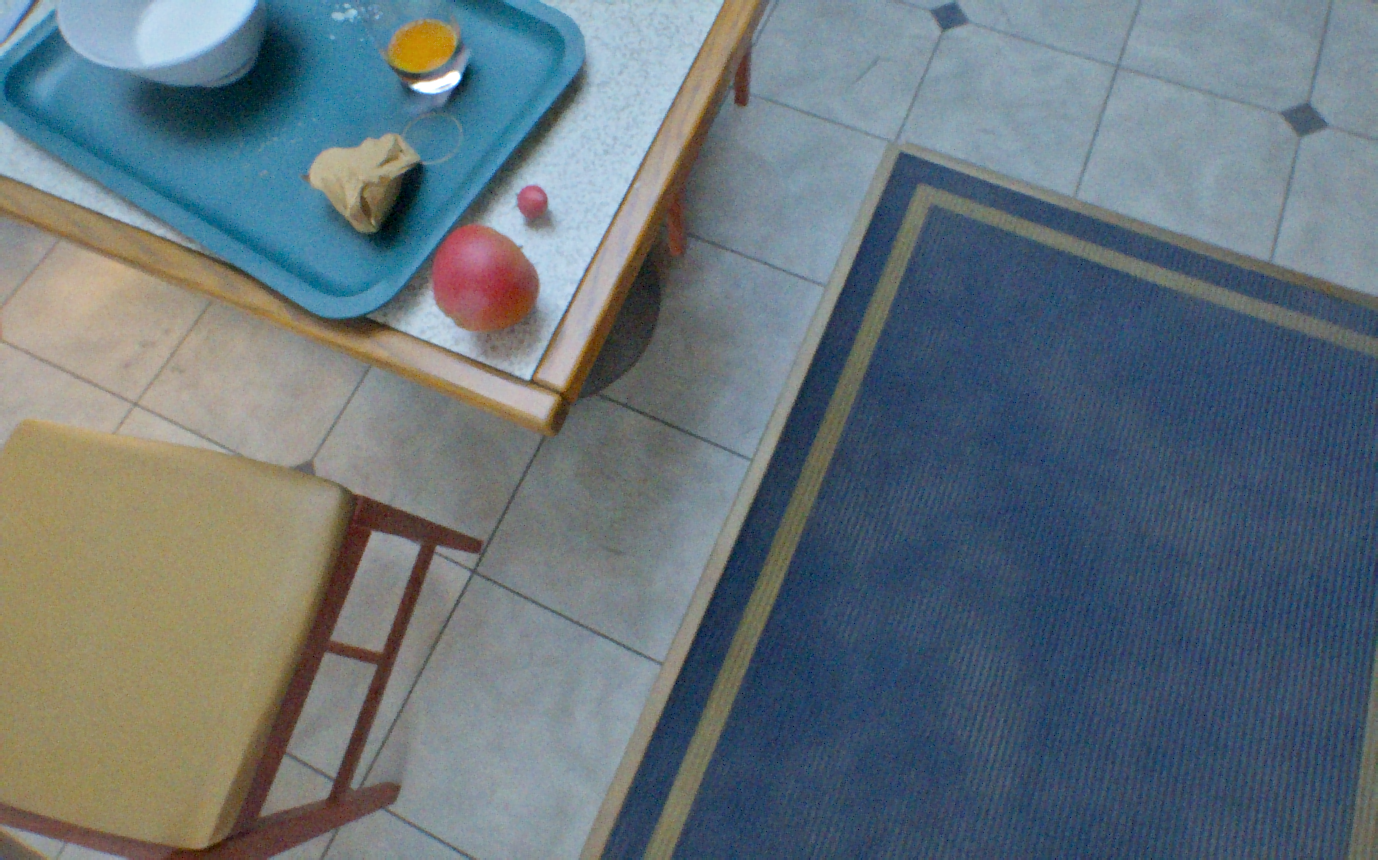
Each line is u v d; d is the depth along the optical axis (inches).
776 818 39.52
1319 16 56.59
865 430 46.70
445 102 19.48
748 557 44.28
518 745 41.17
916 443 46.31
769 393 47.75
